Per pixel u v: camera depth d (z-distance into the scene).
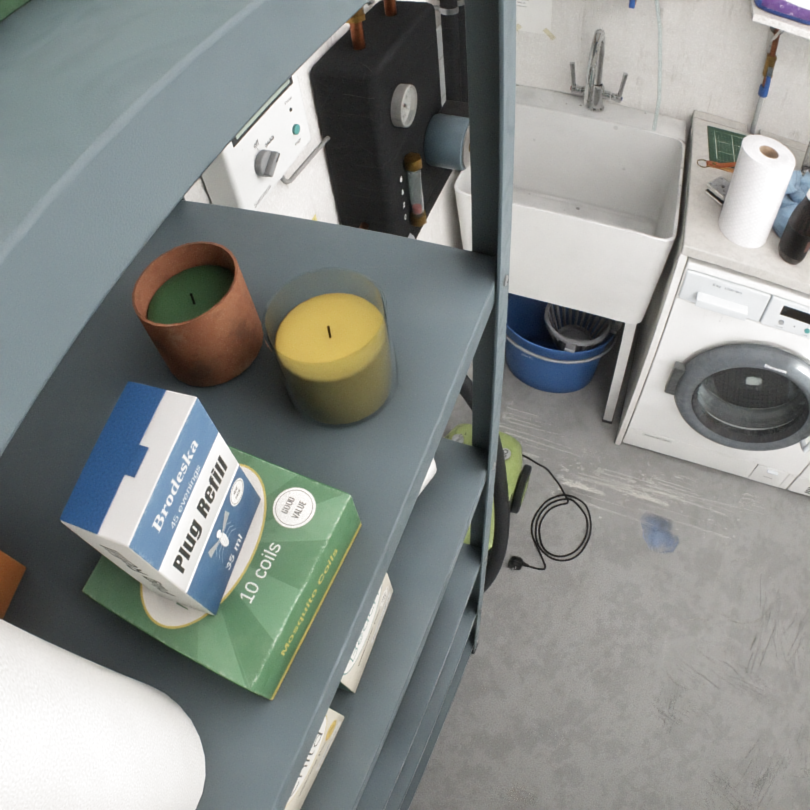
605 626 1.777
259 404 0.472
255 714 0.356
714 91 1.516
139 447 0.277
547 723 1.649
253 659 0.331
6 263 0.093
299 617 0.359
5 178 0.104
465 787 1.577
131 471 0.271
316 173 0.938
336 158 0.931
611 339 2.015
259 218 0.579
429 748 1.542
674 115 1.642
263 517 0.375
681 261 1.364
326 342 0.430
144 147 0.117
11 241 0.094
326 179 0.974
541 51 1.647
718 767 1.502
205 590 0.328
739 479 1.963
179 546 0.295
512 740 1.635
